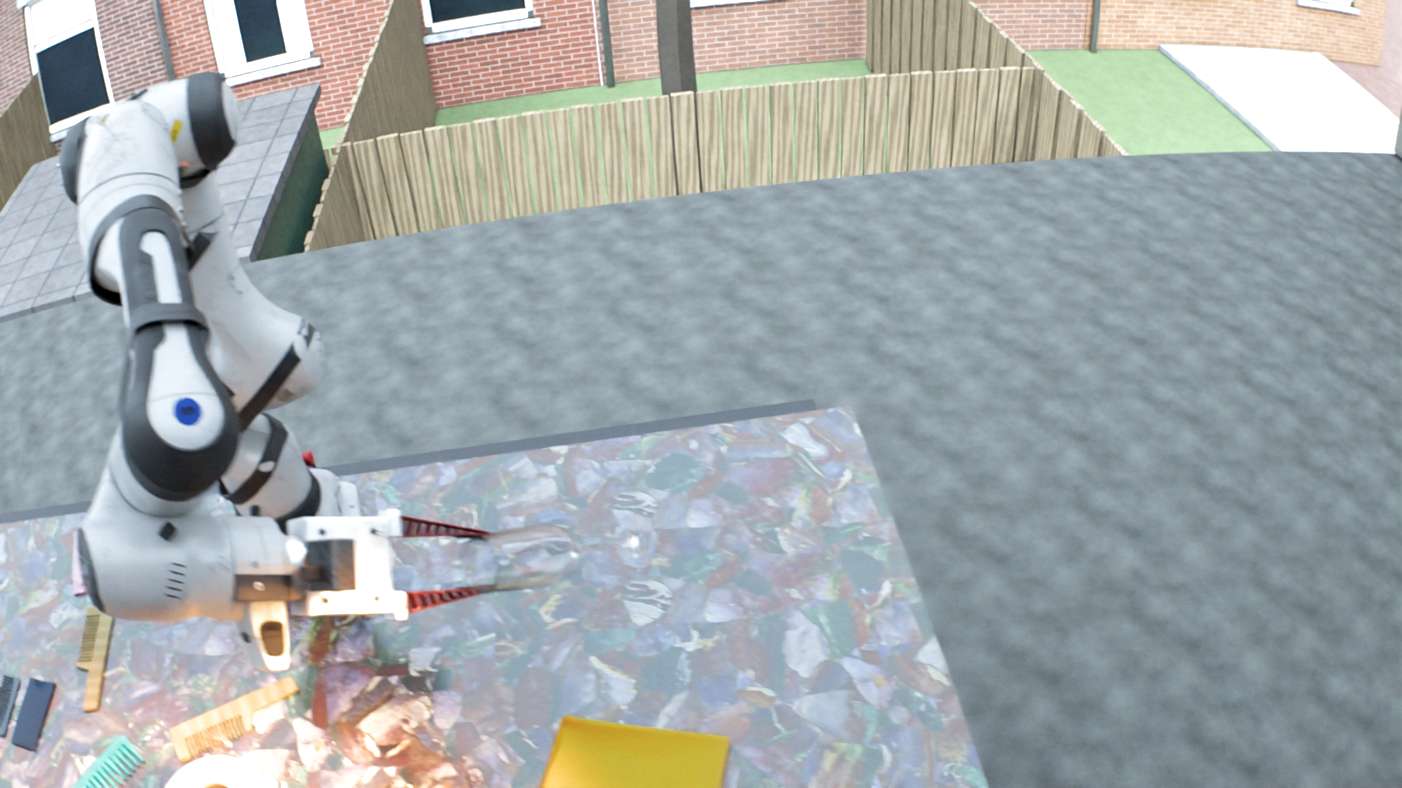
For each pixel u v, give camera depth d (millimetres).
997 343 2888
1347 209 3433
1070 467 2518
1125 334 2898
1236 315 2951
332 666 1283
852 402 2732
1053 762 1925
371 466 1563
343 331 3083
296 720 1220
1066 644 2133
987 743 1972
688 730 1204
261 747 1188
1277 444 2534
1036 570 2287
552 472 1533
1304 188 3540
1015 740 1971
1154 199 3459
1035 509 2423
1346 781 1786
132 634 1318
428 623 1333
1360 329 2886
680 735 1186
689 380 2827
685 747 1175
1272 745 1886
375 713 1229
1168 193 3490
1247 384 2716
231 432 760
